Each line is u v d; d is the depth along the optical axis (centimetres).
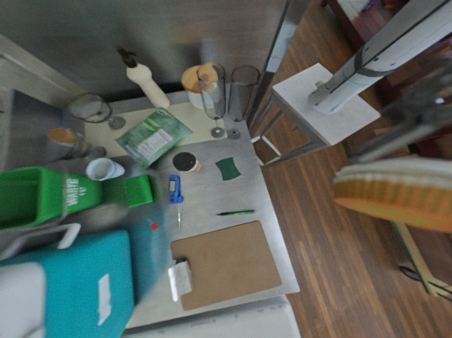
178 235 32.5
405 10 22.0
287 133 136.6
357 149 8.7
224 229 32.5
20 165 29.3
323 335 98.3
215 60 36.6
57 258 18.1
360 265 108.7
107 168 34.3
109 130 39.2
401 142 7.0
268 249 31.4
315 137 45.5
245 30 30.5
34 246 28.3
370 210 8.8
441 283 89.1
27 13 21.6
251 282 29.9
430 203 5.8
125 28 26.1
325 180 125.1
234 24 28.9
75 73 32.8
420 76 120.2
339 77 34.6
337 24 171.7
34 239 28.6
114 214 33.7
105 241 25.8
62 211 24.6
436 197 5.8
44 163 33.5
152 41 29.2
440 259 84.1
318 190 123.0
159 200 34.5
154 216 33.6
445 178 6.0
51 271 16.8
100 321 21.1
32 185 28.6
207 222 33.2
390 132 7.4
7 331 12.7
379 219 116.8
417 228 91.6
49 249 22.4
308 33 168.4
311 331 98.9
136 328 32.6
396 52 24.9
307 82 47.2
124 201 34.5
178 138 34.7
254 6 26.5
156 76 38.1
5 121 29.0
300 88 46.7
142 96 44.6
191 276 30.0
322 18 174.4
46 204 22.1
